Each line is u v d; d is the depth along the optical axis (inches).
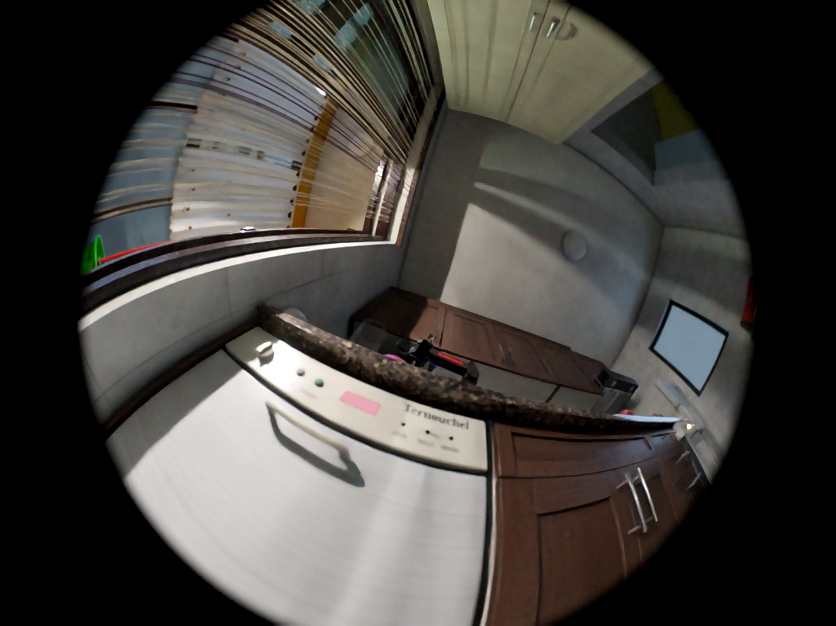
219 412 6.77
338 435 9.62
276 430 8.11
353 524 5.05
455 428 12.18
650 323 46.05
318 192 69.78
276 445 7.30
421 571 3.20
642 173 24.76
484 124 48.27
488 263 67.38
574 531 3.83
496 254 65.63
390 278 65.51
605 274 56.16
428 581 2.65
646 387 39.36
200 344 9.56
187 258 8.24
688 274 22.62
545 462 9.60
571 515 5.12
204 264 10.11
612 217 47.18
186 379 6.65
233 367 10.25
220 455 4.70
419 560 3.80
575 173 46.31
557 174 48.97
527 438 12.16
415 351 27.75
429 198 63.56
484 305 72.96
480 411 14.17
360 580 2.27
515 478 8.53
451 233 66.53
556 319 68.01
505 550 3.96
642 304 53.10
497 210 60.10
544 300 66.86
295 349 14.79
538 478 8.55
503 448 10.86
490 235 63.80
